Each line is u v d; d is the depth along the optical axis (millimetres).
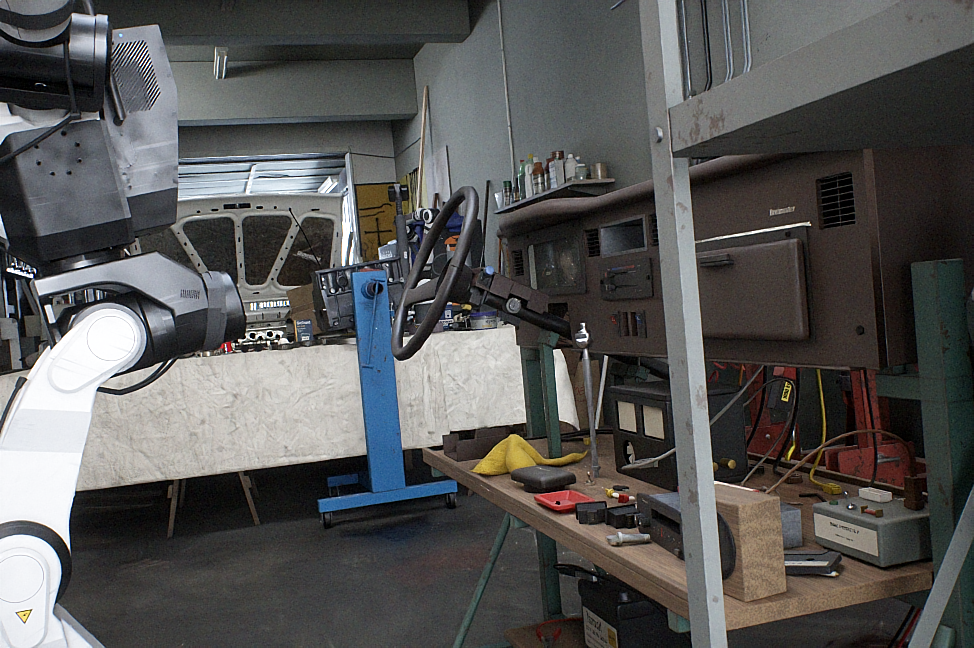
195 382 4071
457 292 2003
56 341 1385
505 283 2005
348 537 3931
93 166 1350
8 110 1280
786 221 1272
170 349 1471
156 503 5080
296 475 5579
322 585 3268
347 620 2874
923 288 1086
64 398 1360
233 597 3219
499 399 4375
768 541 1077
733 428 1690
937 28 563
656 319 1659
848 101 691
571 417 4334
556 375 4367
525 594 2972
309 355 4185
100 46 1206
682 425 906
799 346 1271
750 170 1342
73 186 1342
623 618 1912
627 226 1859
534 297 2023
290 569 3512
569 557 3344
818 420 4268
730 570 1078
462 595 3019
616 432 1866
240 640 2779
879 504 1216
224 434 4101
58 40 1155
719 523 1090
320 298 4322
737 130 781
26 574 1316
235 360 4112
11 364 5399
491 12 8045
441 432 4310
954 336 1073
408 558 3520
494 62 8093
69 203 1343
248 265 6463
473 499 4464
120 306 1410
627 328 1794
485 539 3699
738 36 4586
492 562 2428
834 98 674
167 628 2950
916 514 1152
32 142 1266
